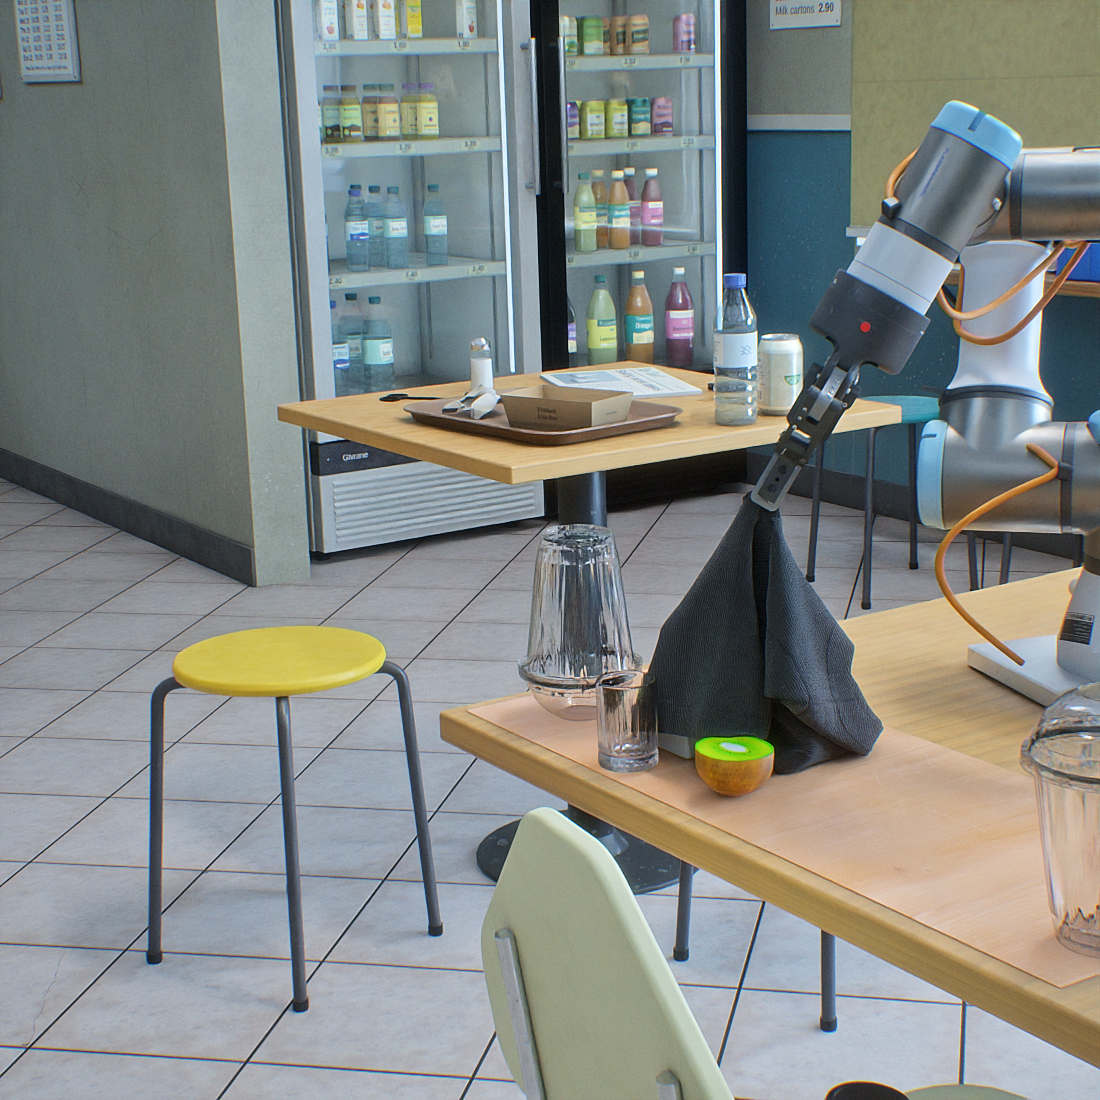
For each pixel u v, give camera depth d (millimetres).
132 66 5253
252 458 5043
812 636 1467
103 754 3870
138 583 5188
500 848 3309
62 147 5755
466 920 3057
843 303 1413
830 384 1403
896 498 5645
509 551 5413
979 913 1223
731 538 1471
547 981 1276
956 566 5108
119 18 5273
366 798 3586
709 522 5687
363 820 3481
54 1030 2753
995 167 1397
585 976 1209
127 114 5331
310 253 5094
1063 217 1460
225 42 4816
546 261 5509
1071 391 5071
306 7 4974
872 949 1227
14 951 3007
